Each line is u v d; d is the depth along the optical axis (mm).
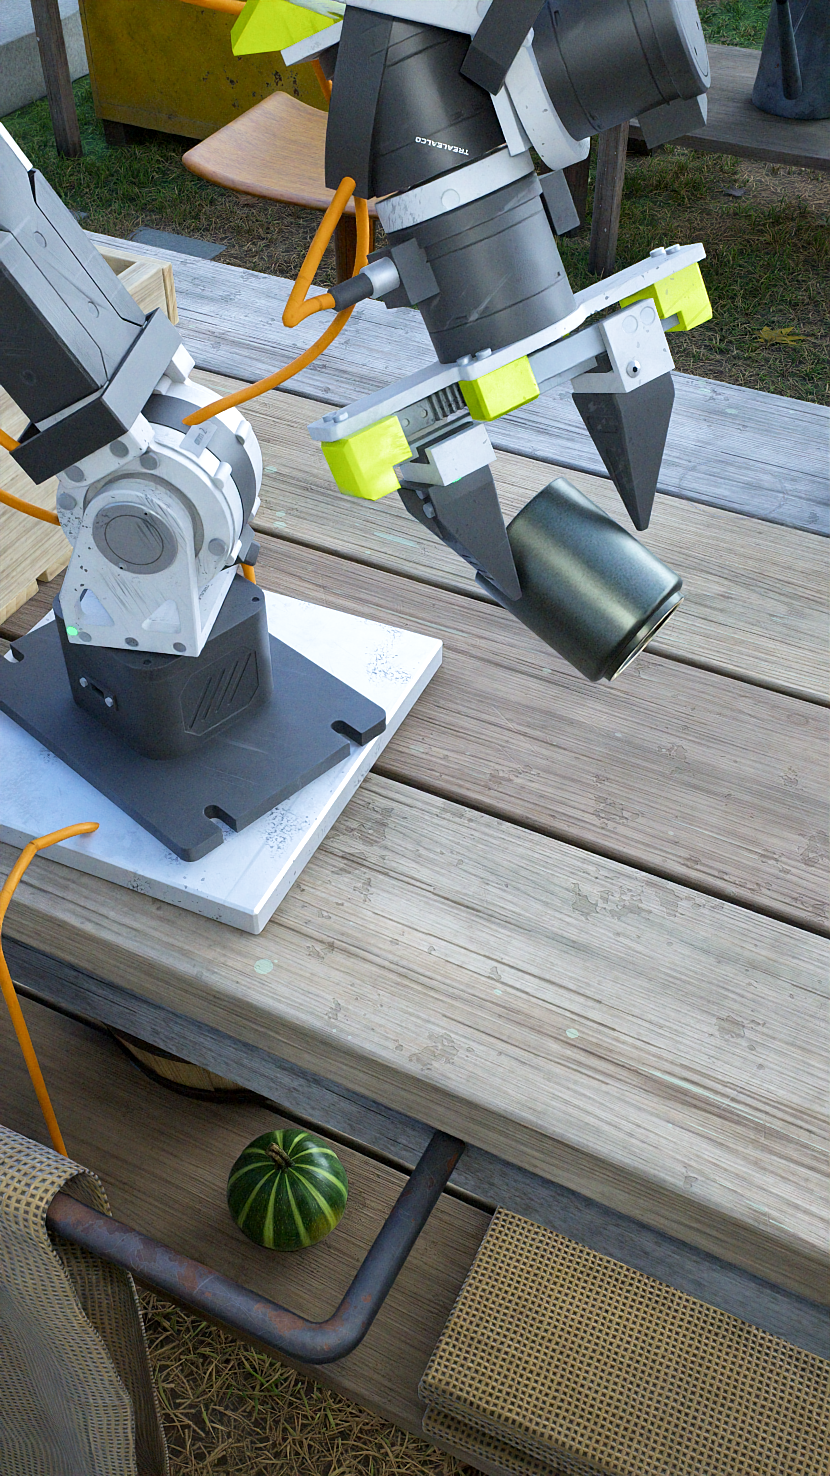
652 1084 566
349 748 677
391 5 431
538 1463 917
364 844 661
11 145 549
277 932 622
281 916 629
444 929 623
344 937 620
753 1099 561
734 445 916
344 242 2230
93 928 624
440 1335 927
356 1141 1105
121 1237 606
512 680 746
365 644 742
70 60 3662
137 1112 1124
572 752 706
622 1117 555
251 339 1021
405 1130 662
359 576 813
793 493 875
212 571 609
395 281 488
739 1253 540
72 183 3198
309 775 663
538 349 517
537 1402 892
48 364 548
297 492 877
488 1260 959
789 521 854
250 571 680
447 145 469
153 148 3320
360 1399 971
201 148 2135
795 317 2745
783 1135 549
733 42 3912
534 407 951
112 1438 783
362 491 490
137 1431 871
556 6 442
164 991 626
